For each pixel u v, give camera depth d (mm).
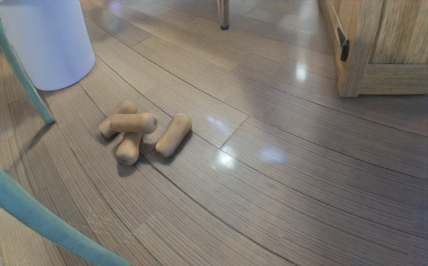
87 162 440
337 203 362
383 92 644
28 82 449
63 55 676
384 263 227
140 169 448
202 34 1106
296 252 278
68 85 703
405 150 450
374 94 664
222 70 840
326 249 275
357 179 407
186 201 383
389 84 629
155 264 251
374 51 610
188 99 694
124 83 753
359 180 403
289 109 645
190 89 740
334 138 529
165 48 986
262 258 272
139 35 1096
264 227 331
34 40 592
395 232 274
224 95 714
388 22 570
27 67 619
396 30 572
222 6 1090
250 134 565
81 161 438
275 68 843
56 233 150
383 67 606
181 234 313
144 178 426
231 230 326
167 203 375
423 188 343
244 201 387
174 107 659
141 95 701
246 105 670
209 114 636
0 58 813
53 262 208
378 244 262
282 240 303
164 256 268
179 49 979
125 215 334
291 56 912
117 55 922
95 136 522
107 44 1006
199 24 1209
